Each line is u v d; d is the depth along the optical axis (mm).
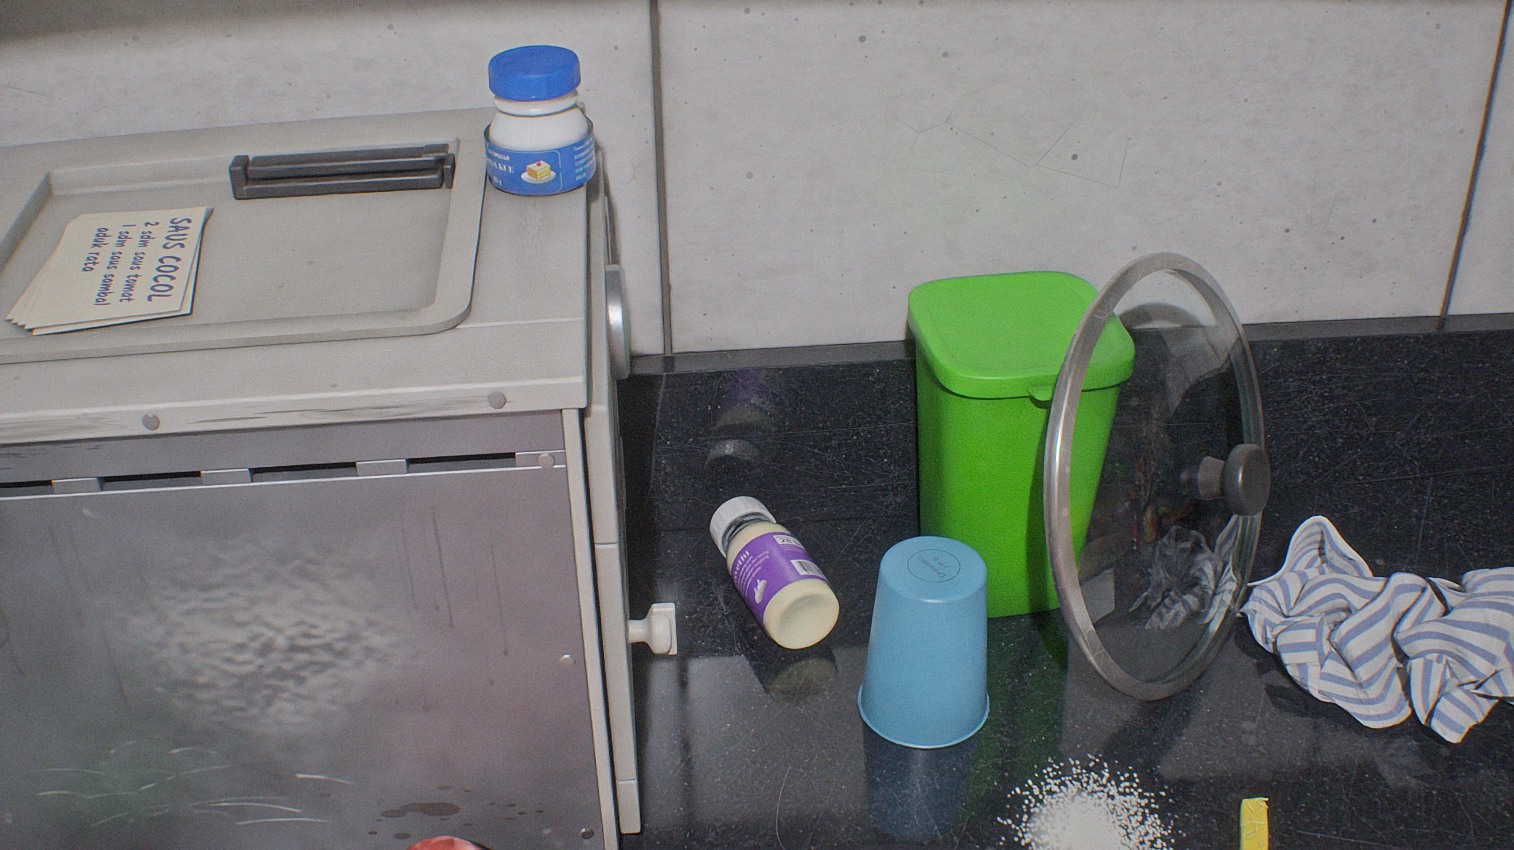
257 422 598
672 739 843
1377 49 880
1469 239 959
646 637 716
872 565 965
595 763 723
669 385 936
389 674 681
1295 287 966
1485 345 979
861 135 883
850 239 919
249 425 598
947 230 921
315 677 679
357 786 718
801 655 898
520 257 684
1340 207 937
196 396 593
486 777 721
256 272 696
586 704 702
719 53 848
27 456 602
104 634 655
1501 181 937
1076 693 869
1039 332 853
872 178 898
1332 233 947
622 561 881
